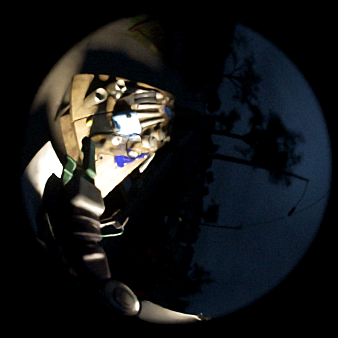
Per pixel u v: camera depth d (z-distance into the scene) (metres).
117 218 0.119
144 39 0.581
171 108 0.908
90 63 0.294
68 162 0.105
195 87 5.402
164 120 0.819
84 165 0.086
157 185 2.967
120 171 0.439
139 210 2.090
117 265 1.123
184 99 3.932
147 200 2.443
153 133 0.652
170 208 3.007
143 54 0.870
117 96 0.248
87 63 0.260
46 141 0.247
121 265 1.252
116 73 0.705
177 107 3.331
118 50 0.454
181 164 6.204
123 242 1.407
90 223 0.058
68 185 0.054
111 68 0.589
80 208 0.055
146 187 2.288
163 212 2.948
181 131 4.646
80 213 0.051
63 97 0.265
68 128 0.351
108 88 0.205
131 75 0.949
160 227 4.054
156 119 0.646
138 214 2.056
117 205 1.286
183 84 3.399
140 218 2.164
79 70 0.241
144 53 0.871
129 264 1.576
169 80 2.126
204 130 3.189
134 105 0.420
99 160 0.301
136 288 0.887
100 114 0.257
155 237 3.539
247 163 2.234
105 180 0.350
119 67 0.682
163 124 0.819
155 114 0.602
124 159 0.436
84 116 0.195
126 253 1.528
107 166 0.353
